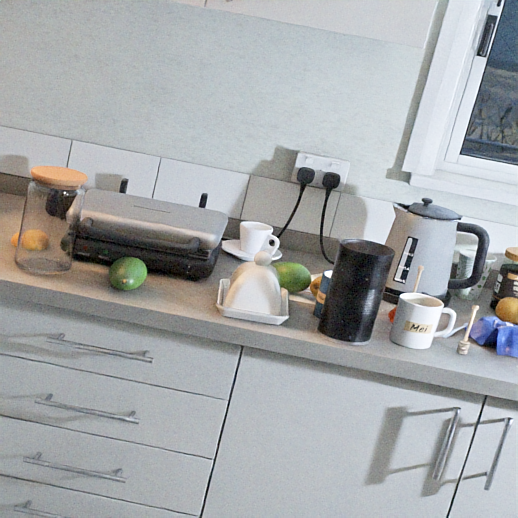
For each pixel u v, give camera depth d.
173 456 2.469
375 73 2.771
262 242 2.752
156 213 2.578
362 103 2.795
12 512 2.550
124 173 2.900
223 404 2.422
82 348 2.372
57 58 2.844
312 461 2.437
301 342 2.321
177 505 2.501
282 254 2.855
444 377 2.310
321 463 2.436
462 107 2.852
